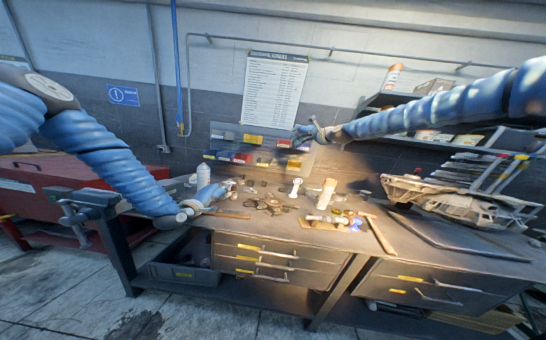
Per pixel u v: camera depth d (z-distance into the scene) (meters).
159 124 1.088
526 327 0.882
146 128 1.111
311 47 0.780
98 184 0.718
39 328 0.630
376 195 1.127
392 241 0.543
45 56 0.980
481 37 0.742
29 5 0.873
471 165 0.561
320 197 0.738
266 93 0.933
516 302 1.101
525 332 0.881
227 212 0.547
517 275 0.447
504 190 1.038
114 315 0.705
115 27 0.876
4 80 0.185
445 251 0.525
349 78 0.866
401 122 0.273
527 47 0.740
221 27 0.827
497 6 0.694
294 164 1.091
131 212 0.497
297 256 0.532
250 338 0.690
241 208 0.642
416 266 0.494
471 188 0.549
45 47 0.958
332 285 0.605
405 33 0.763
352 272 0.534
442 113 0.224
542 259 0.563
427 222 0.773
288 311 0.701
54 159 0.929
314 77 0.881
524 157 0.469
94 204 0.372
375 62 0.824
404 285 0.538
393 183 0.661
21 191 0.716
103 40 0.910
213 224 0.494
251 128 1.023
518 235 0.775
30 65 0.988
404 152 0.999
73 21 0.884
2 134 0.167
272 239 0.511
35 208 0.802
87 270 0.899
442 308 0.571
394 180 0.644
